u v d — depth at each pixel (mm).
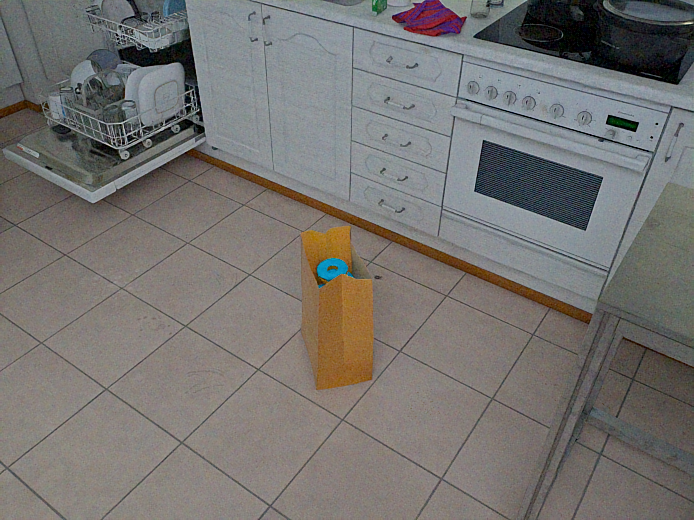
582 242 1958
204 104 2690
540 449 1796
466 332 2151
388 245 2525
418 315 2213
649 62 1646
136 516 1629
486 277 2349
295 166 2560
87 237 2544
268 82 2395
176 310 2220
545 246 2052
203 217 2659
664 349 992
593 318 1039
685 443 1818
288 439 1813
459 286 2334
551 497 1682
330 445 1798
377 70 2070
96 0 2639
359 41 2051
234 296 2280
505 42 1806
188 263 2422
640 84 1598
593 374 1103
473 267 2365
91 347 2081
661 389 1969
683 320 982
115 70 2709
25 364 2022
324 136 2372
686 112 1587
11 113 3372
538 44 1796
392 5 2065
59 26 3020
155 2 2761
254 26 2286
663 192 1265
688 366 2044
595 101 1705
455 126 2005
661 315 990
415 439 1817
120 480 1708
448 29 1842
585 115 1722
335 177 2461
